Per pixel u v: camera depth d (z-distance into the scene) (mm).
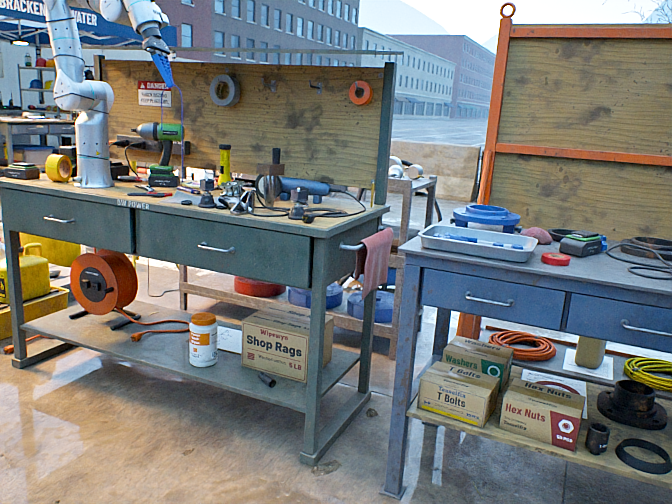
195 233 2039
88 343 2459
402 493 1930
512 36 2506
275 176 2116
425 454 2167
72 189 2274
